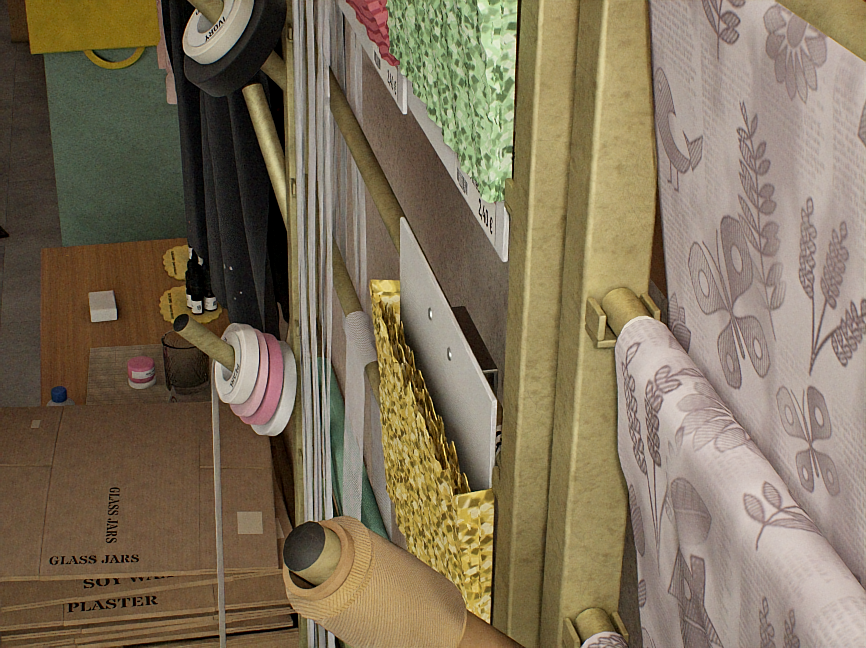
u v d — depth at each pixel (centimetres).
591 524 58.4
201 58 126.0
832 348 38.2
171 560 212.3
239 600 208.8
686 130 45.7
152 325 297.7
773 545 40.4
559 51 56.9
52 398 256.4
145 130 408.7
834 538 41.0
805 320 39.6
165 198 418.7
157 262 322.5
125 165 411.9
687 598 48.1
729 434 44.7
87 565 210.3
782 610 39.7
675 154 47.2
